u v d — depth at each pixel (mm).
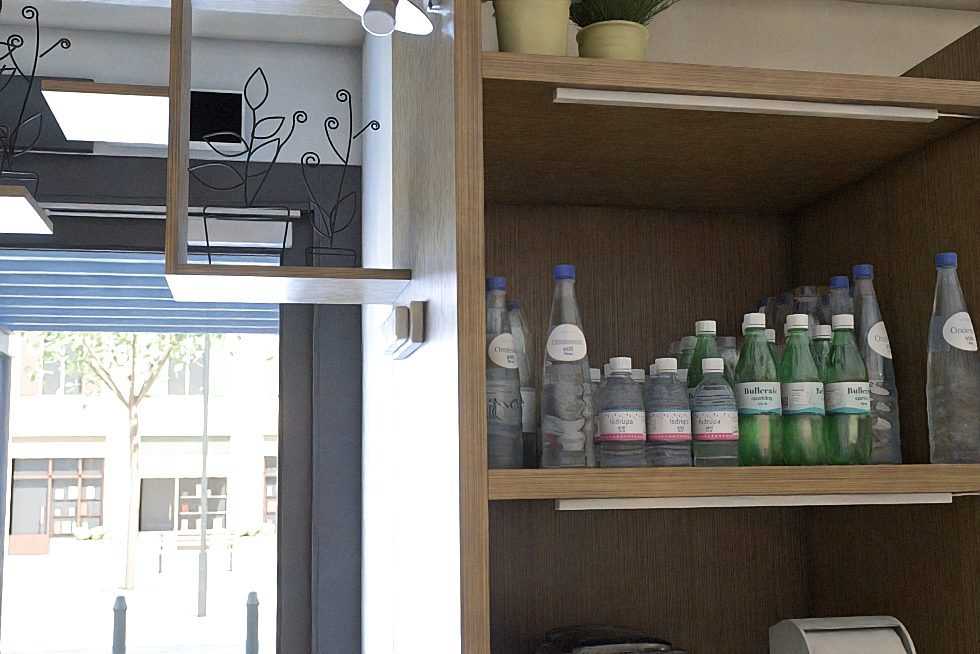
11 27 2841
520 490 1538
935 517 1924
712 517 2331
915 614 1978
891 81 1734
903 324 2026
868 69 2564
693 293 2388
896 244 2051
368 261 2767
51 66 2848
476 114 1596
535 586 2241
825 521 2292
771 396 1658
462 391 1540
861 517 2157
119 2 2242
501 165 2050
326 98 2976
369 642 2629
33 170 2816
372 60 2734
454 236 1579
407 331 1850
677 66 1667
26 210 1983
